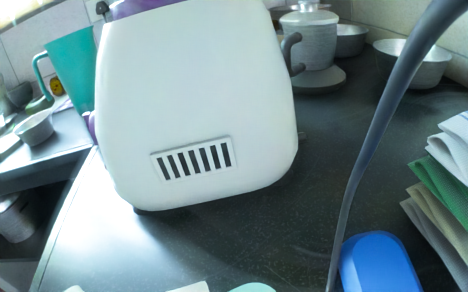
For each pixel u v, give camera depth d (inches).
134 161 7.93
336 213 8.41
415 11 17.24
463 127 5.32
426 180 6.34
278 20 28.78
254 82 7.39
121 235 9.13
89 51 19.04
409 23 18.57
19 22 27.41
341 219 5.95
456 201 5.29
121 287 7.16
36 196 32.20
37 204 31.60
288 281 6.69
